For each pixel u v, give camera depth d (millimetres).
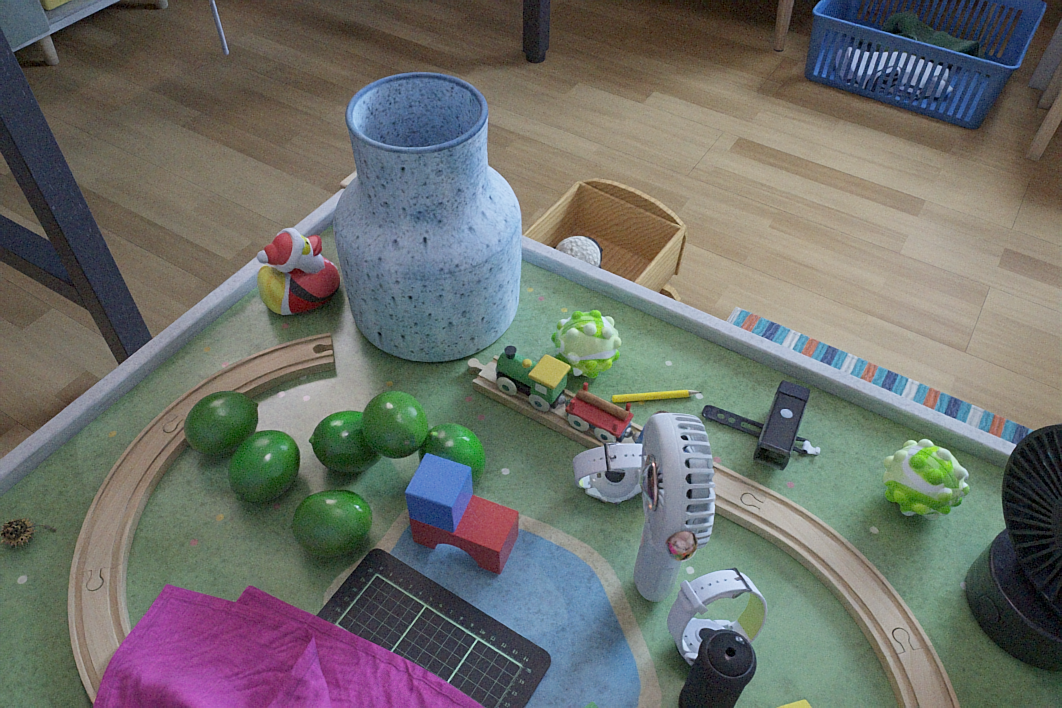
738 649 535
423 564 688
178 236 1645
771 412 755
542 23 2013
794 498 734
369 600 664
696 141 1877
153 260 1599
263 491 694
